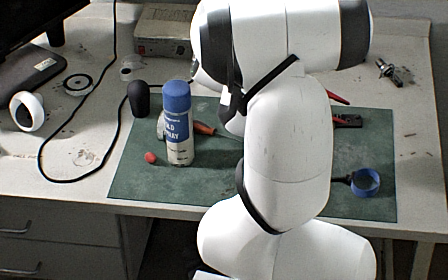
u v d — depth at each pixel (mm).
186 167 1633
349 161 1637
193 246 2209
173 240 2257
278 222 974
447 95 2146
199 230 1101
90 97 1829
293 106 875
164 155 1663
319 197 962
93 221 1641
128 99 1820
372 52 1947
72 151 1683
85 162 1655
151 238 2213
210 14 899
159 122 1653
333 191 1569
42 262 1754
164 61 1936
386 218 1509
